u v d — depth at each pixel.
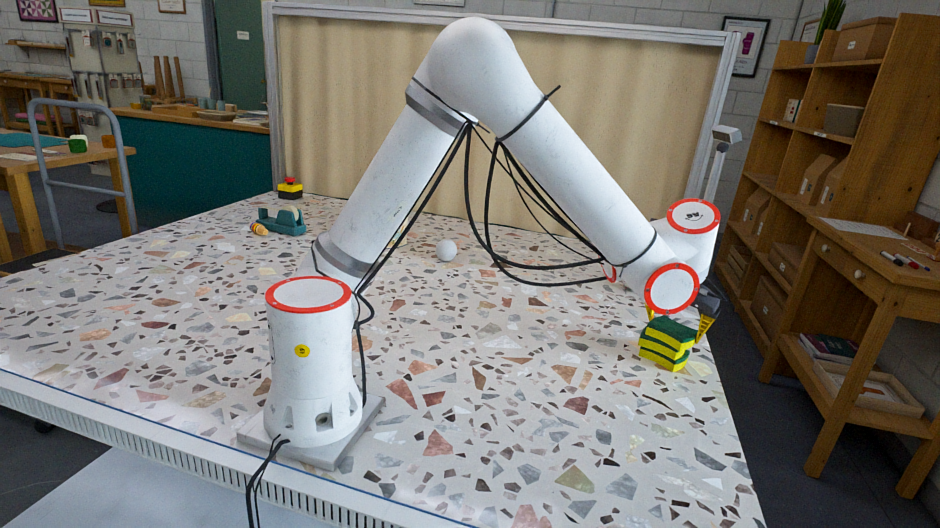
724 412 0.894
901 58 2.052
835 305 2.474
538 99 0.588
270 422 0.713
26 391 0.787
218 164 3.586
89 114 3.915
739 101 4.445
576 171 0.616
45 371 0.834
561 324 1.160
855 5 3.132
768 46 4.239
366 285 0.748
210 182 3.661
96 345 0.919
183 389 0.825
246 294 1.164
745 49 4.281
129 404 0.779
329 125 1.914
